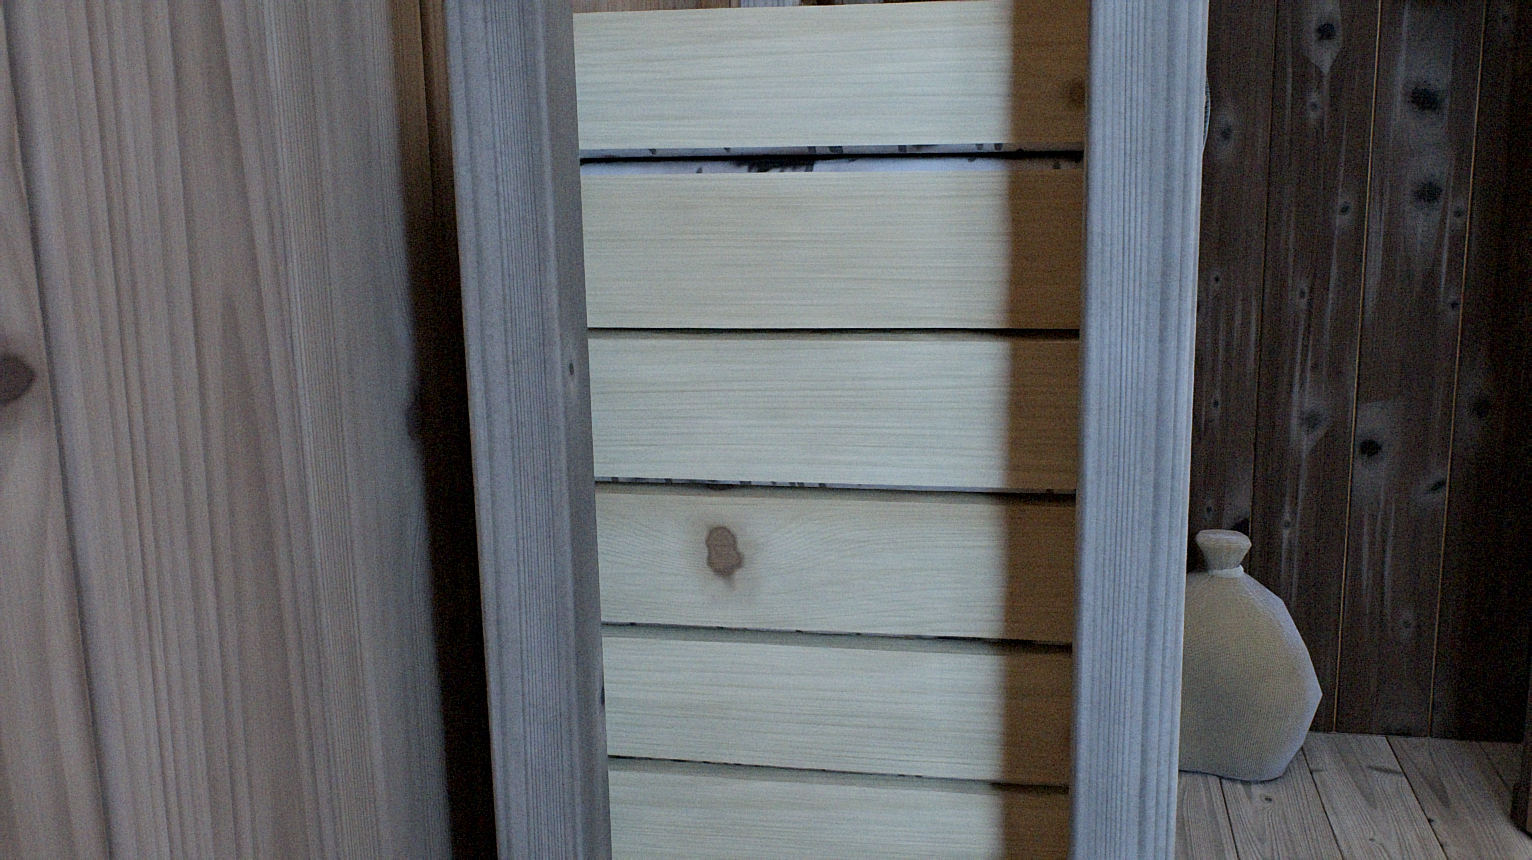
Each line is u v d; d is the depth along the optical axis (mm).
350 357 650
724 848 734
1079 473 610
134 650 501
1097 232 586
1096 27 570
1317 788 2599
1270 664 2524
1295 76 2587
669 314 681
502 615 668
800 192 659
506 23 611
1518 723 2751
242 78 561
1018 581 677
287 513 600
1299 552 2759
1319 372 2684
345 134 642
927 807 709
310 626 621
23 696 449
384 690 690
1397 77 2558
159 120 510
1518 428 2641
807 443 682
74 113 465
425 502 732
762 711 712
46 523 458
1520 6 2499
